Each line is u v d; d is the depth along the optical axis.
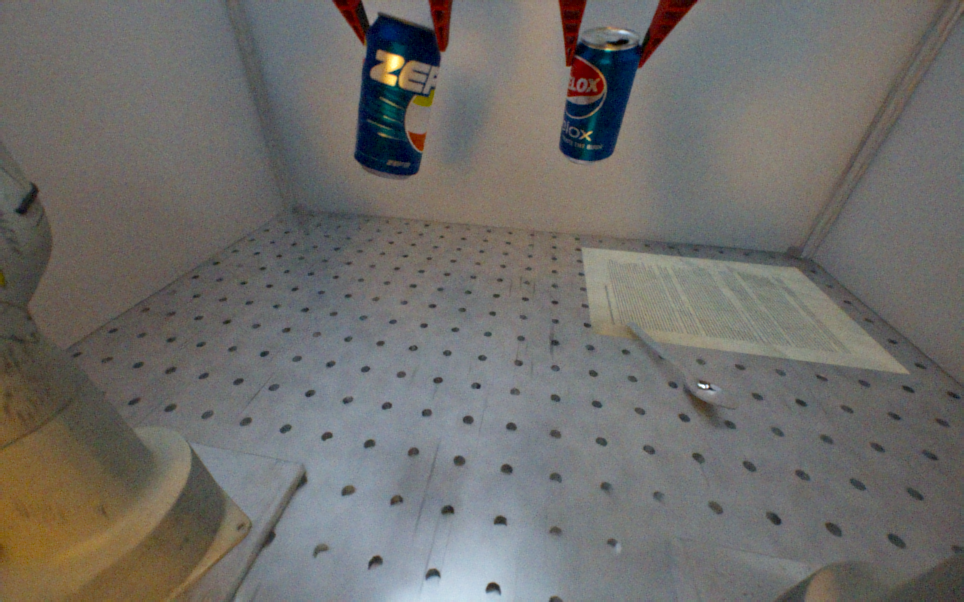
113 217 0.560
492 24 0.667
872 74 0.610
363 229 0.864
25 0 0.440
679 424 0.432
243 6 0.723
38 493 0.210
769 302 0.640
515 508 0.351
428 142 0.804
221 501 0.329
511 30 0.666
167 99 0.619
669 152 0.729
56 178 0.488
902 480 0.379
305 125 0.832
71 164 0.502
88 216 0.528
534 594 0.297
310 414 0.436
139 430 0.314
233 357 0.512
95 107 0.521
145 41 0.575
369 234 0.843
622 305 0.627
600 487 0.369
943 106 0.551
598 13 0.631
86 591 0.227
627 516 0.347
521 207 0.847
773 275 0.716
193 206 0.690
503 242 0.818
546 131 0.748
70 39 0.486
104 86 0.529
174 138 0.639
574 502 0.357
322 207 0.943
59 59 0.477
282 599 0.292
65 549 0.234
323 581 0.302
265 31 0.741
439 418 0.434
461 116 0.762
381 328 0.568
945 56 0.557
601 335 0.562
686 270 0.727
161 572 0.265
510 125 0.754
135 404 0.445
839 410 0.452
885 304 0.603
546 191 0.816
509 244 0.811
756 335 0.566
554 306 0.622
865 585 0.230
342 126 0.818
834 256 0.714
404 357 0.517
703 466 0.389
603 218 0.826
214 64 0.698
